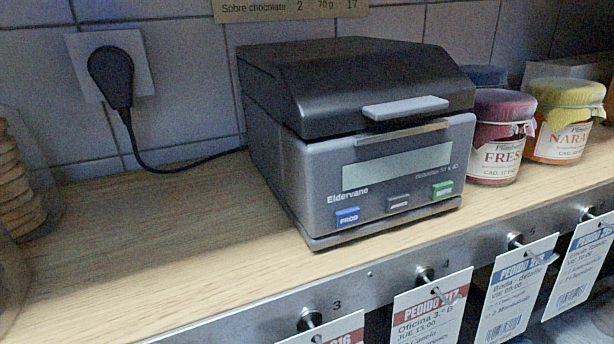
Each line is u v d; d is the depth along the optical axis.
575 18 0.620
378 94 0.239
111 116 0.394
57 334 0.208
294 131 0.250
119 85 0.330
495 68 0.451
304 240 0.279
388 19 0.479
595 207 0.346
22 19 0.331
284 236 0.286
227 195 0.353
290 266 0.252
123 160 0.419
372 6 0.464
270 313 0.232
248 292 0.231
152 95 0.402
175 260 0.265
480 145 0.318
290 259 0.259
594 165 0.373
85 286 0.244
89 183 0.394
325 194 0.239
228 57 0.419
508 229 0.305
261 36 0.422
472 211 0.305
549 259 0.284
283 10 0.418
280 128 0.268
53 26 0.343
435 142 0.260
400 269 0.268
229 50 0.414
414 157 0.256
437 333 0.301
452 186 0.282
